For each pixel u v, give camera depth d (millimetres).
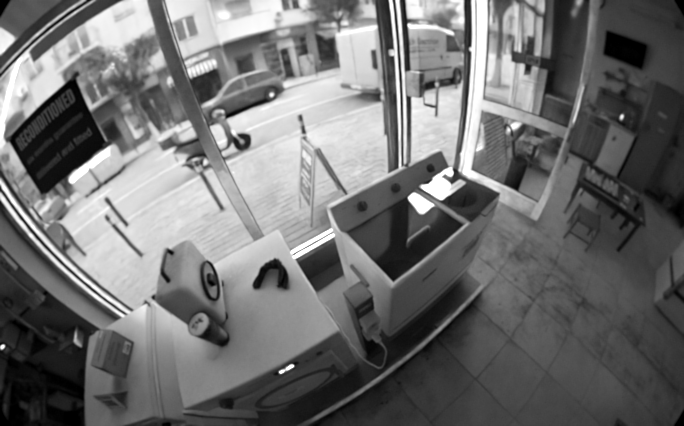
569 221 1672
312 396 1071
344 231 943
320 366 709
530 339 1096
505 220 1936
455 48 5846
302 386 747
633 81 1185
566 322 1067
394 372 1196
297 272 783
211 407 498
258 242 926
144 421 362
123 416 342
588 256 1364
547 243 1616
